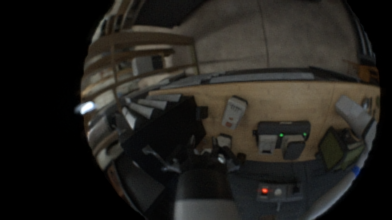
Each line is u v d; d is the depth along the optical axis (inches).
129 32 14.63
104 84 47.46
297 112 12.26
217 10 39.11
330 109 9.67
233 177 16.35
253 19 36.39
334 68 28.84
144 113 10.86
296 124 11.93
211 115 18.41
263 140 13.72
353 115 4.59
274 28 35.04
